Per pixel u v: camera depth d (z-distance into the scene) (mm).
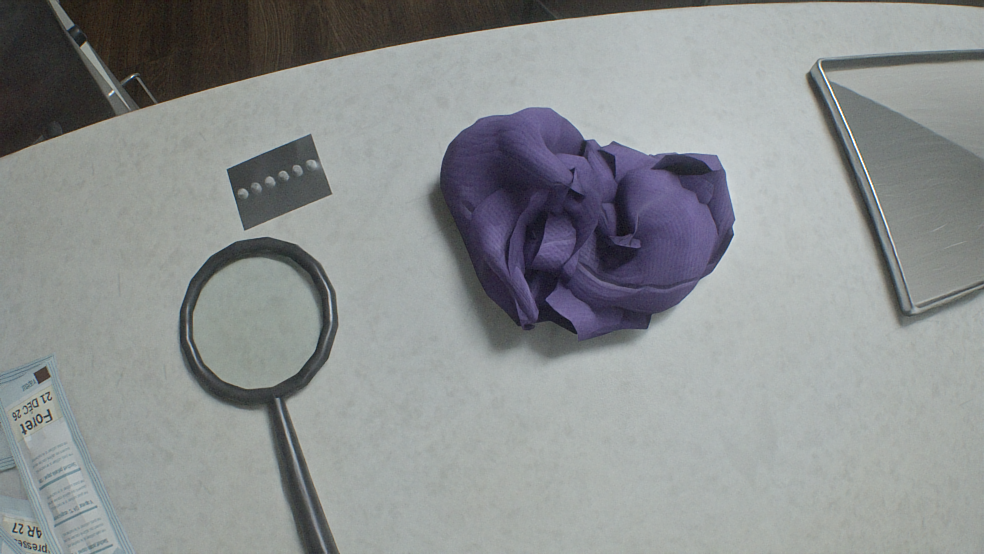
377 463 320
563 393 332
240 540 307
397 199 357
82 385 325
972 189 368
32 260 343
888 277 352
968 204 365
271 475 317
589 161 326
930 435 327
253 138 365
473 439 325
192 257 346
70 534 291
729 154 370
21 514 298
